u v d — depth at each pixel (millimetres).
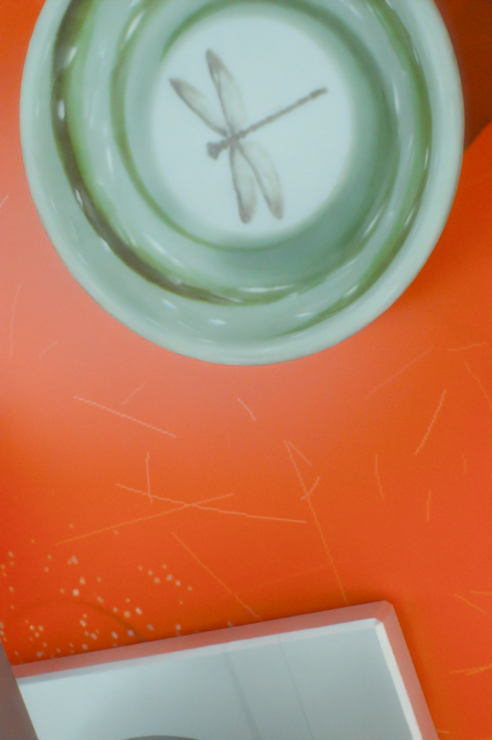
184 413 272
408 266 218
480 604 255
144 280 249
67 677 288
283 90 234
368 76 226
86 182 250
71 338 279
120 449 281
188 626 286
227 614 281
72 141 248
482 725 262
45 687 291
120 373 276
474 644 258
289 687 263
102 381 279
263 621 278
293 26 230
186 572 283
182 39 239
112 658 286
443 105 208
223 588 280
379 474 257
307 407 259
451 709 264
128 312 244
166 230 250
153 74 244
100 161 250
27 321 283
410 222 220
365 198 232
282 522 269
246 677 267
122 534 287
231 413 267
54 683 290
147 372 273
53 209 245
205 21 236
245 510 272
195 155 245
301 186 238
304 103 233
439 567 256
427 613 260
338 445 259
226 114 240
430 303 243
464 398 245
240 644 266
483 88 228
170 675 275
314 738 264
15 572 303
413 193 222
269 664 264
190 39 239
